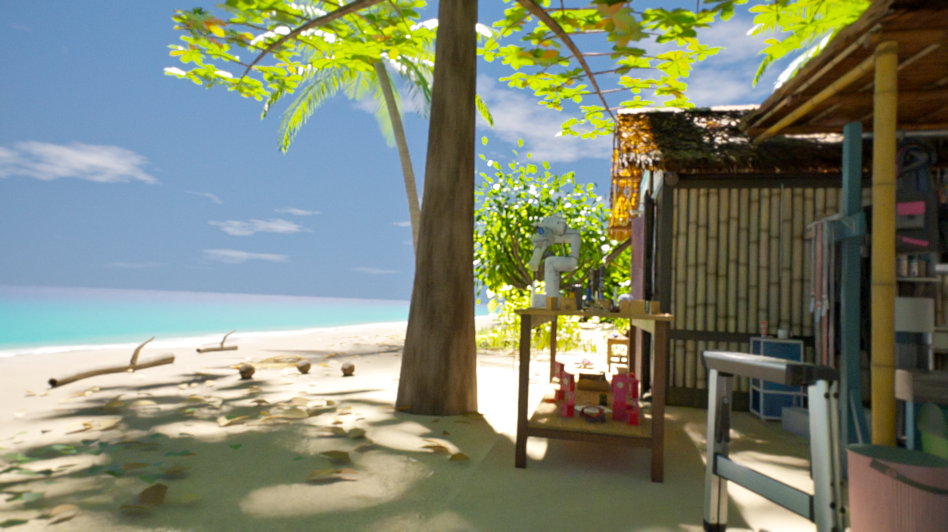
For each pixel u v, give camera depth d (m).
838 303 4.646
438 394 4.374
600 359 9.596
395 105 14.838
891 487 2.121
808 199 5.082
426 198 4.592
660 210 5.538
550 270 3.227
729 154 5.016
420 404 4.379
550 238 3.049
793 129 5.011
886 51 2.833
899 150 3.076
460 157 4.559
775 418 4.665
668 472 3.054
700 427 4.292
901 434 3.386
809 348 5.009
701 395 5.148
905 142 3.049
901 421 3.389
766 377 1.887
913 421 2.981
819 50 13.538
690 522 2.350
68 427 3.726
